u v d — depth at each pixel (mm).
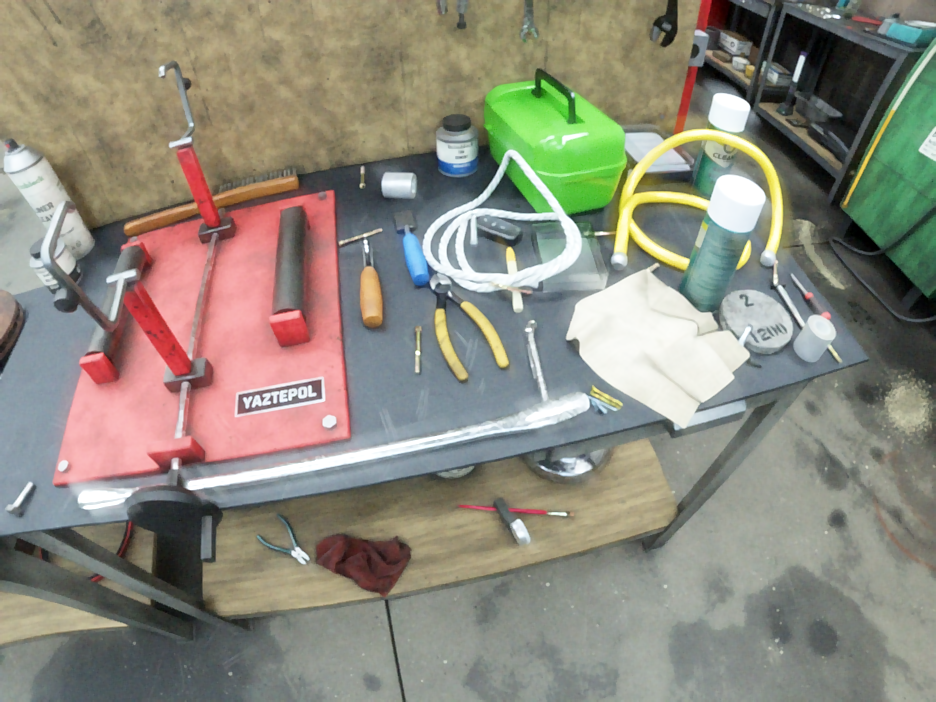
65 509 472
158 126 725
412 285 688
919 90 1566
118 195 795
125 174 769
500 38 762
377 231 759
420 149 902
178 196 840
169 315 653
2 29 546
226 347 612
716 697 1029
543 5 726
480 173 866
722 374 572
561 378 585
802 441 1489
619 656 1125
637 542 1321
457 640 1171
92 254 778
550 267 645
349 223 783
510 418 537
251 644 1146
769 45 2961
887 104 2215
